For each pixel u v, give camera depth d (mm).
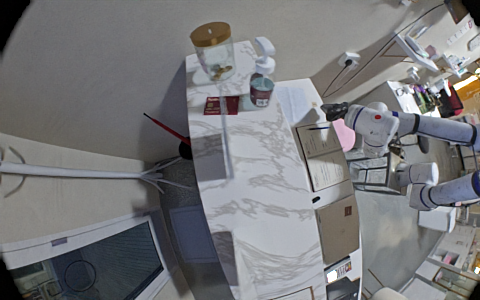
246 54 287
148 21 159
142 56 238
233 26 250
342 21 230
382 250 946
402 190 552
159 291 647
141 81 318
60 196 273
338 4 175
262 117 246
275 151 232
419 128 207
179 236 1139
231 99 256
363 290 830
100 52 154
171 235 1151
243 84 265
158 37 210
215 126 247
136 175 744
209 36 155
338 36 294
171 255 1059
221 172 229
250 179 224
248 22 245
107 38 137
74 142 371
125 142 648
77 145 406
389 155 632
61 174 232
